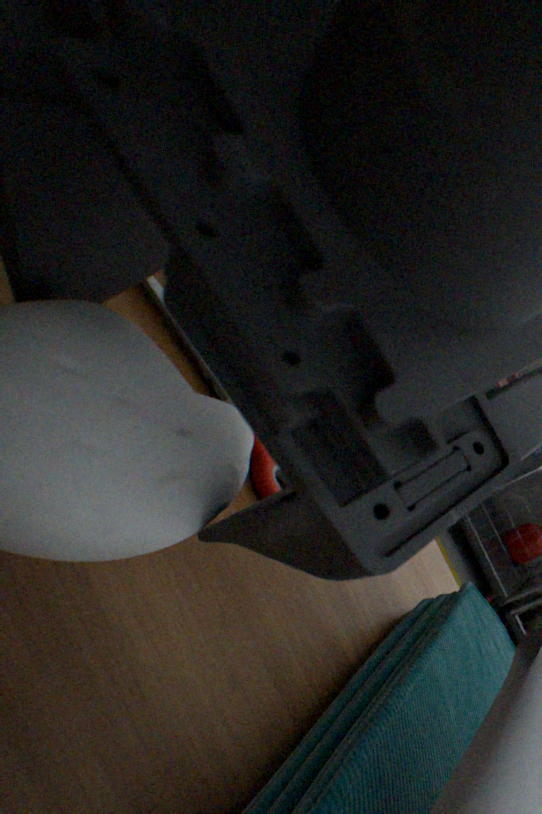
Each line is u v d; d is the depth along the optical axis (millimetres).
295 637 227
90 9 58
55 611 144
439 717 211
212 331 69
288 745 197
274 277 67
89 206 93
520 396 131
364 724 175
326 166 68
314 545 85
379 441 74
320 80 65
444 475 96
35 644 136
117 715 147
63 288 109
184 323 69
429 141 58
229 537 112
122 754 143
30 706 129
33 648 135
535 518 3456
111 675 150
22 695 129
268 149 65
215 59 63
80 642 146
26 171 81
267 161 65
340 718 196
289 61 71
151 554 180
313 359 69
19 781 121
